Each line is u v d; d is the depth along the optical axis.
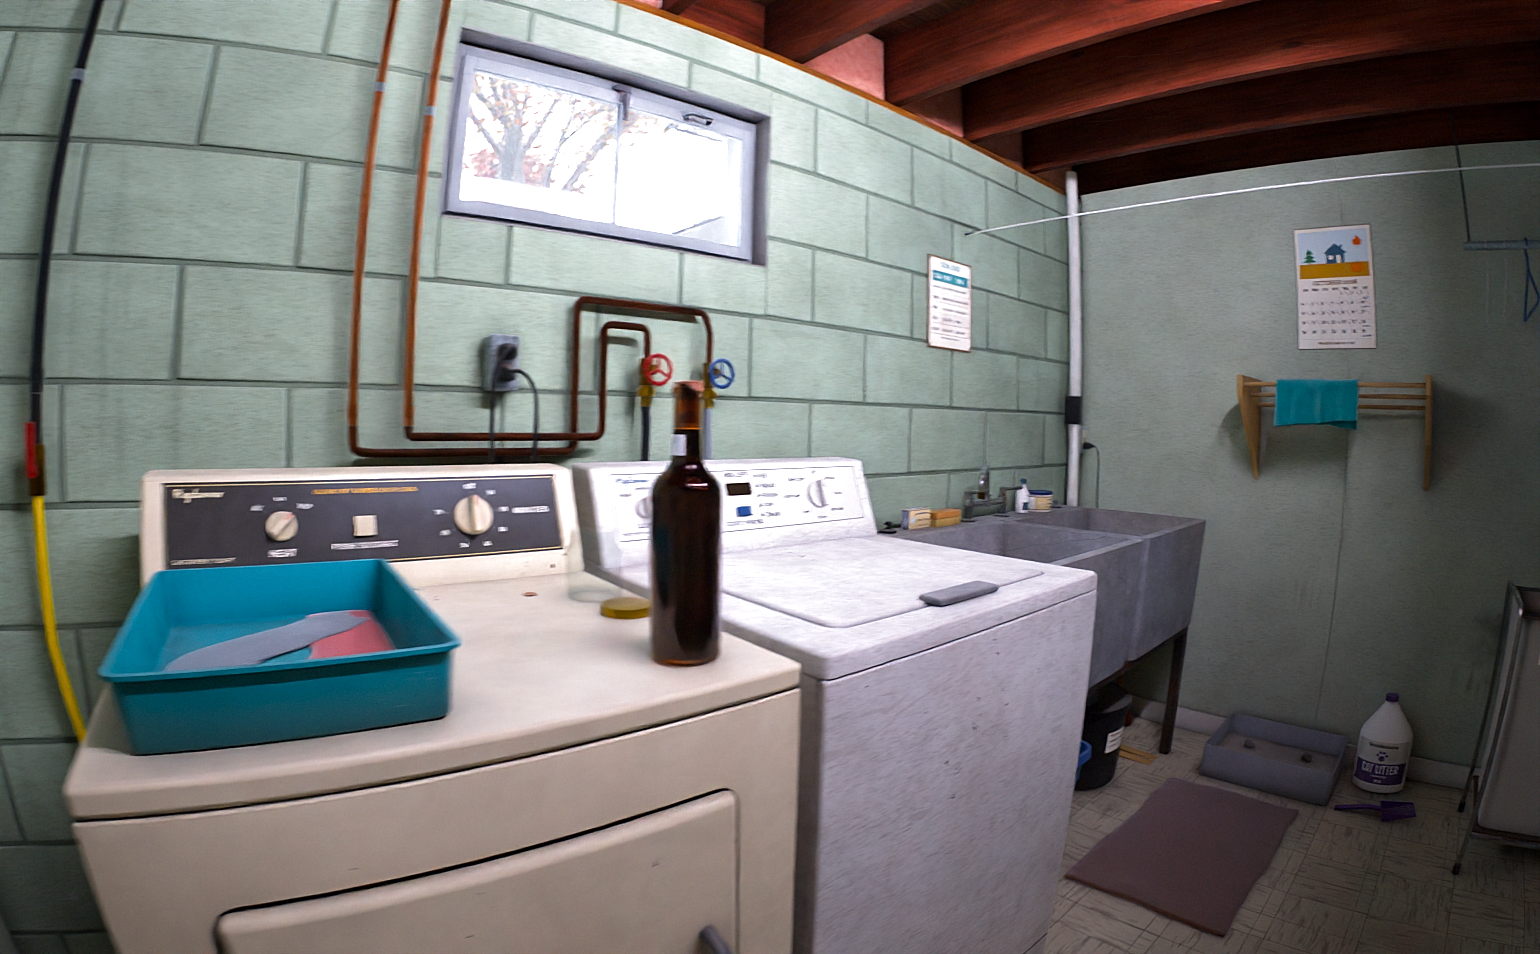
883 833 0.863
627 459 1.537
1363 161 1.936
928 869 0.936
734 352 1.709
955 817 0.969
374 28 1.125
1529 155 1.464
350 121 1.120
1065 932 1.388
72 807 0.320
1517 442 1.580
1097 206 2.775
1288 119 1.838
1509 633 1.409
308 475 0.936
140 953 0.334
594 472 1.240
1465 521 1.717
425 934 0.480
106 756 0.375
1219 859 1.577
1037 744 1.113
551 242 1.400
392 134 1.174
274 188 1.046
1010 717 1.046
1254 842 1.620
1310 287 2.127
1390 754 1.720
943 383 2.234
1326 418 1.878
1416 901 1.181
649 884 0.622
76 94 0.753
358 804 0.464
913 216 2.118
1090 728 2.041
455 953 0.496
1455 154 1.674
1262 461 2.286
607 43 1.445
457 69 1.293
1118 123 2.305
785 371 1.812
